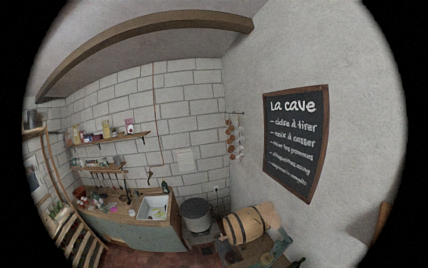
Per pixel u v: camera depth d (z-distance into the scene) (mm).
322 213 263
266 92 658
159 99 1226
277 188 624
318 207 297
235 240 546
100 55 524
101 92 966
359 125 149
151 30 473
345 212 143
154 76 1162
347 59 135
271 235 619
